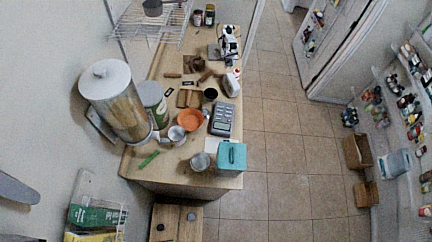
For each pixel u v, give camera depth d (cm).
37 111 31.1
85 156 50.2
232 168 67.4
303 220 158.6
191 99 102.7
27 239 19.7
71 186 43.6
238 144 72.3
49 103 34.5
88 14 42.8
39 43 28.7
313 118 216.2
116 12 57.2
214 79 111.7
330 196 171.1
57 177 38.0
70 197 42.9
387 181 150.5
